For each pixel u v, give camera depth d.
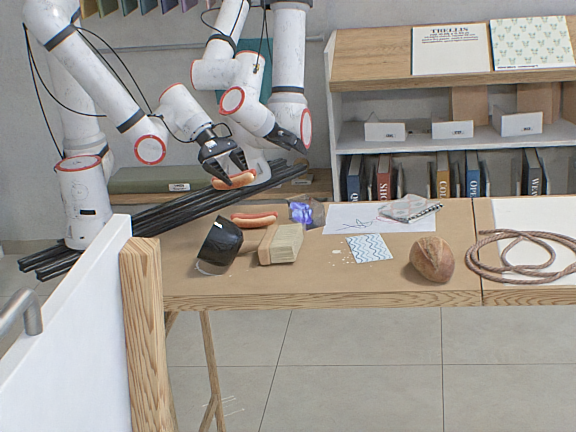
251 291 2.184
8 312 0.671
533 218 2.429
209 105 4.058
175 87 2.398
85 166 2.328
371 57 3.641
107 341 0.895
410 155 4.058
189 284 2.245
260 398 3.216
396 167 4.091
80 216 2.371
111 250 0.887
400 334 3.531
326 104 3.994
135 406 0.989
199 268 2.322
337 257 2.314
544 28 3.599
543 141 3.570
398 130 3.696
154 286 0.931
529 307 3.637
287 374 3.342
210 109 4.066
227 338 3.613
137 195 4.022
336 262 2.288
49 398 0.752
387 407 3.105
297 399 3.192
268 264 2.300
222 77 2.427
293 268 2.278
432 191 4.122
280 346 3.524
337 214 2.563
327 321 3.669
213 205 2.645
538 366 3.254
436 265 2.124
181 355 3.525
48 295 4.087
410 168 4.085
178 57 3.977
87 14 3.733
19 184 4.359
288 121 2.622
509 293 2.094
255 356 3.473
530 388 3.136
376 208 2.579
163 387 1.000
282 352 3.483
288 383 3.288
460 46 3.600
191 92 4.041
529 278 2.127
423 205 2.521
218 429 2.974
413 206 2.537
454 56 3.554
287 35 2.622
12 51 4.068
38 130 4.224
